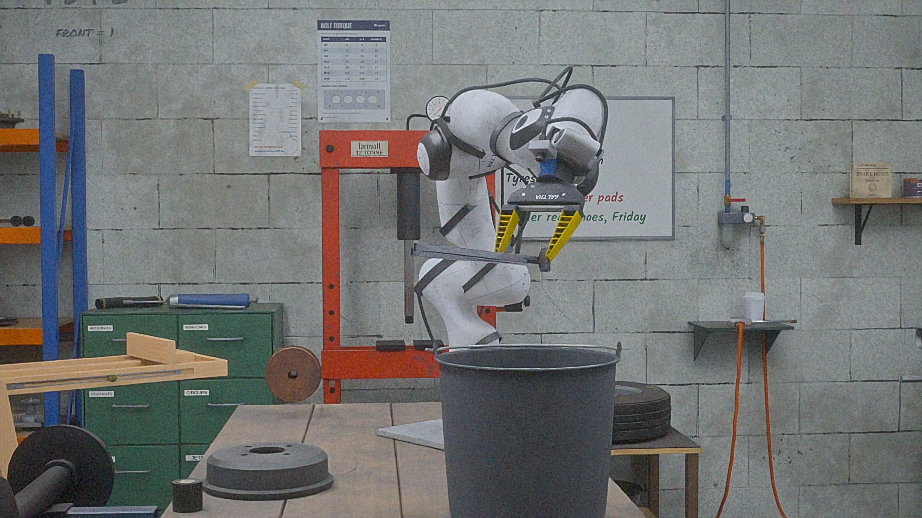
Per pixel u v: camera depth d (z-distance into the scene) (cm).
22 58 478.8
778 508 501.8
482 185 254.4
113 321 441.1
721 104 502.7
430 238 494.6
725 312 506.0
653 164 499.7
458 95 238.2
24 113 479.6
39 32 479.0
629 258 501.8
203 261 487.6
